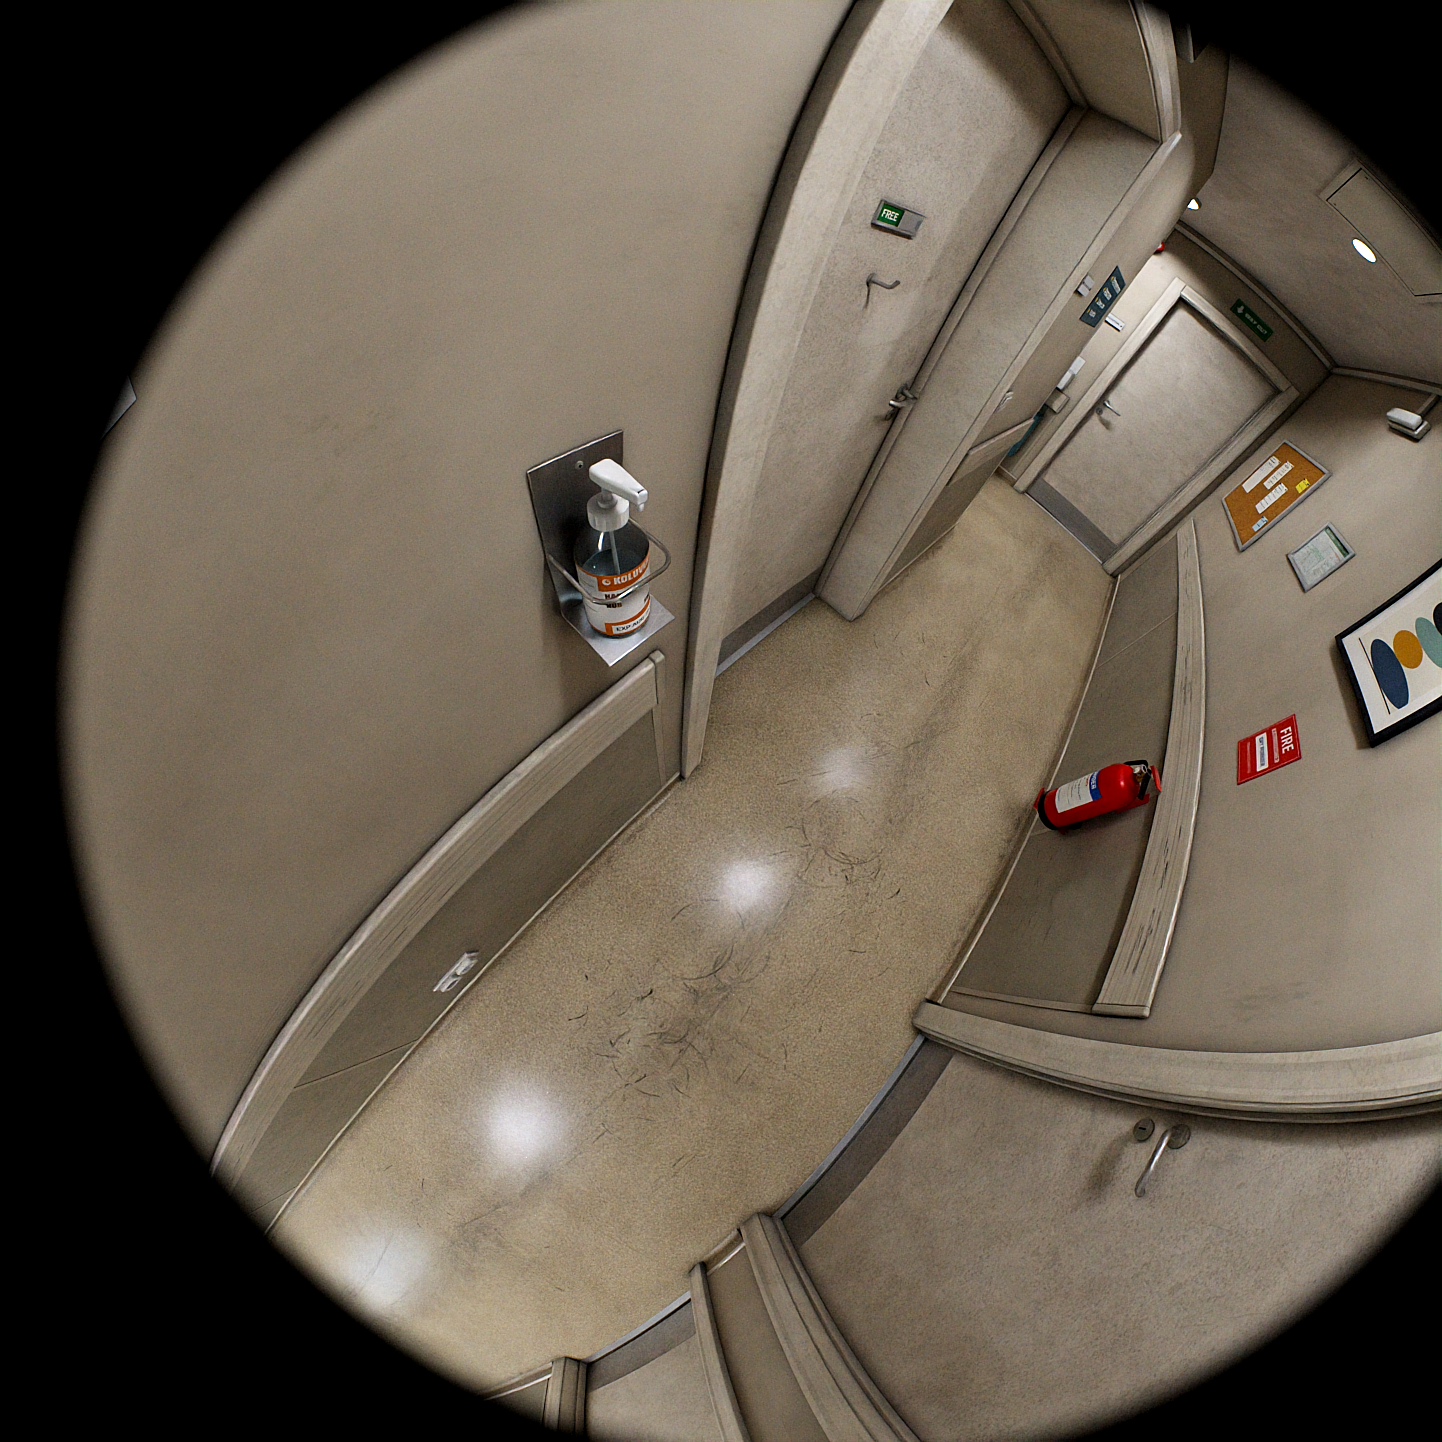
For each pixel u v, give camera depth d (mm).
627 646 425
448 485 206
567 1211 659
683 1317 478
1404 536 509
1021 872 1554
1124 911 951
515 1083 842
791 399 769
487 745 439
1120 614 2522
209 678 92
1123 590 2763
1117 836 1206
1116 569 3086
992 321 846
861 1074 1192
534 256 130
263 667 135
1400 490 530
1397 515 543
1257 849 683
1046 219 563
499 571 302
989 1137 745
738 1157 948
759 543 1185
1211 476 2125
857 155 175
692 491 451
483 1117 736
